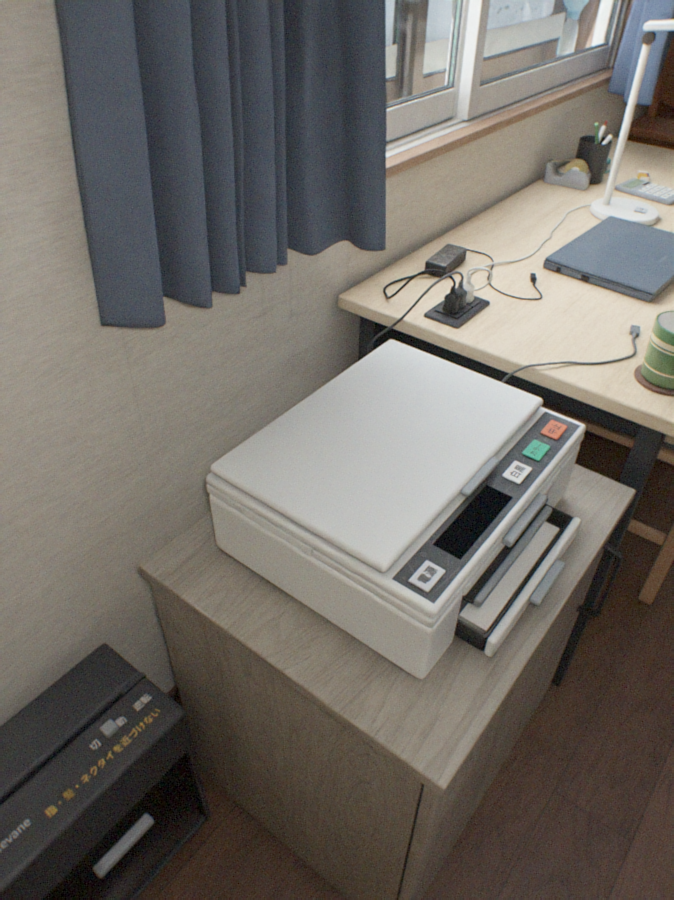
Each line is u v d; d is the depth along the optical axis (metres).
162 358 0.962
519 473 0.833
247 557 0.864
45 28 0.653
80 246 0.784
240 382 1.127
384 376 0.971
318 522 0.746
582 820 1.218
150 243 0.745
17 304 0.750
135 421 0.970
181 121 0.709
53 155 0.713
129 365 0.918
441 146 1.288
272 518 0.778
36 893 0.850
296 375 1.251
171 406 1.018
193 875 1.140
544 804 1.240
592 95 1.853
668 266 1.297
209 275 0.823
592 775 1.282
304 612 0.837
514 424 0.889
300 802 1.008
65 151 0.722
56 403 0.847
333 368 1.346
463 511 0.785
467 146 1.413
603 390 1.010
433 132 1.339
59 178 0.729
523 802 1.242
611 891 1.129
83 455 0.918
